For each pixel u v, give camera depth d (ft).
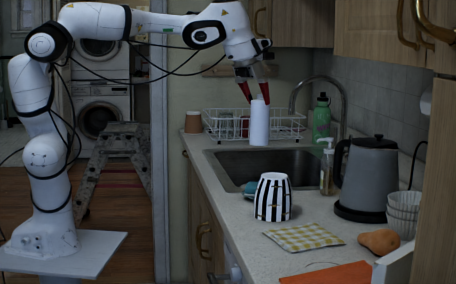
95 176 10.968
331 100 8.020
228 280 5.009
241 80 5.029
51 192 4.854
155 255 9.178
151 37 8.307
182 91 8.619
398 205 4.039
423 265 1.611
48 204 4.885
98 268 4.759
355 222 4.527
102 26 4.544
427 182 1.595
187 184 8.933
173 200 9.027
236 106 8.804
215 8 4.593
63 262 4.856
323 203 5.044
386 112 6.231
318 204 5.015
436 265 1.534
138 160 10.953
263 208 4.540
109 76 17.879
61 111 16.010
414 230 4.022
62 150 4.737
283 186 4.512
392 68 6.027
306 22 7.348
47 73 4.767
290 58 8.745
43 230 4.921
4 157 18.476
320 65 8.436
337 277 3.423
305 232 4.246
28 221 5.039
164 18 4.939
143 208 13.388
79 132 18.165
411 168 5.052
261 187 4.547
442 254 1.503
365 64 6.760
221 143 7.703
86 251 5.131
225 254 5.056
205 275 7.095
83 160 18.224
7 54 24.514
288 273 3.554
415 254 1.664
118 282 9.295
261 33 7.629
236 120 8.058
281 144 7.673
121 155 18.562
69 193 5.002
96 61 17.603
